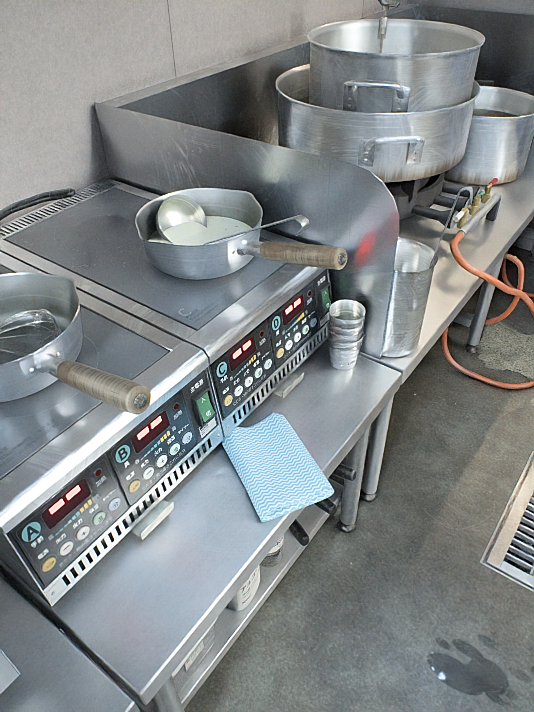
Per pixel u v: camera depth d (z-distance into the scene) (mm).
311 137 1294
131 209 1125
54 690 633
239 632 1053
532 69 1942
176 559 756
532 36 1889
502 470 1455
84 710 617
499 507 1370
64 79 1090
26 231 1063
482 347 1838
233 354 842
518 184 1659
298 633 1149
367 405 971
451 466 1469
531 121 1563
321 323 1040
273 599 1205
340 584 1228
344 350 1002
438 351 1827
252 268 944
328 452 893
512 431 1557
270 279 917
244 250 871
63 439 660
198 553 762
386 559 1271
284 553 1157
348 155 1270
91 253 993
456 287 1245
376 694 1058
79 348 750
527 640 1127
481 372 1746
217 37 1375
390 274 942
